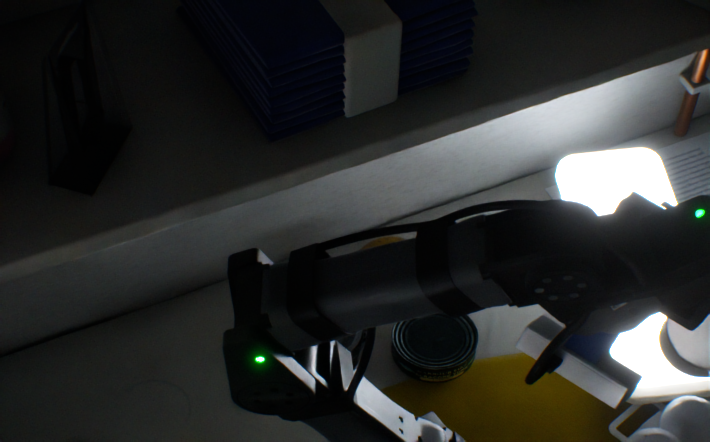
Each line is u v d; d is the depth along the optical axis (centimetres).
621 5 130.8
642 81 177.6
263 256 122.0
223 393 165.3
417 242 115.7
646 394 160.1
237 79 122.8
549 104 173.5
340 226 175.8
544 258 109.7
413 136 123.0
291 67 115.4
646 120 184.9
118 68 126.0
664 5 130.8
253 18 116.1
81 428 162.7
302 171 120.6
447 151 172.5
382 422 134.2
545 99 126.6
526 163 181.5
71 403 164.4
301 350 121.3
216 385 165.9
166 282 170.2
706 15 130.2
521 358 168.1
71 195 118.5
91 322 170.4
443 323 167.2
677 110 186.1
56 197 118.4
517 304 114.9
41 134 122.0
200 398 164.9
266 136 121.4
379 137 122.2
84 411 163.8
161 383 165.9
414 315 116.7
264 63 114.2
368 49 117.1
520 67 126.6
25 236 116.2
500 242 113.1
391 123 123.0
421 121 123.2
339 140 121.9
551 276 109.9
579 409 164.5
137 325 170.1
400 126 122.8
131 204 118.1
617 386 120.2
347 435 133.1
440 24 119.3
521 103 125.6
